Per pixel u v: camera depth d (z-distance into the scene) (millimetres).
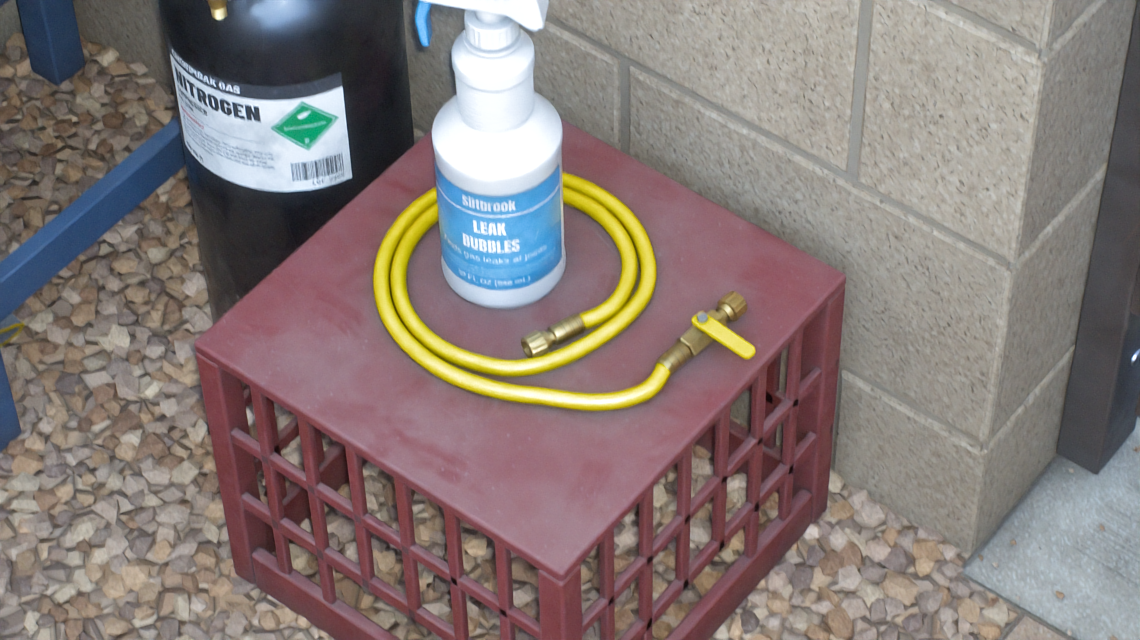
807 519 2248
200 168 2189
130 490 2299
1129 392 2250
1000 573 2233
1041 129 1906
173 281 2443
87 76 2612
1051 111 1905
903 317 2115
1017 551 2246
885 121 1986
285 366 2017
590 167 2135
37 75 2608
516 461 1958
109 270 2458
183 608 2224
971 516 2218
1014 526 2262
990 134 1924
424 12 1887
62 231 2269
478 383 1989
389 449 1967
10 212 2504
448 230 2010
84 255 2471
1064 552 2244
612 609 2006
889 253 2078
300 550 2262
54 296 2435
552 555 1907
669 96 2129
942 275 2055
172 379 2375
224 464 2128
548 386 2001
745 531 2168
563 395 1979
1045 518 2266
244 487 2148
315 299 2056
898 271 2085
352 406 1992
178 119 2200
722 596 2173
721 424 2010
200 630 2211
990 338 2065
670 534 2028
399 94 2167
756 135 2095
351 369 2014
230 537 2205
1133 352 2203
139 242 2473
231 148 2137
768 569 2229
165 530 2275
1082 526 2260
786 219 2131
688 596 2221
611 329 2019
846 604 2214
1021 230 1972
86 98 2582
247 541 2192
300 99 2089
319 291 2061
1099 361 2198
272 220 2187
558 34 2170
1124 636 2193
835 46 1972
